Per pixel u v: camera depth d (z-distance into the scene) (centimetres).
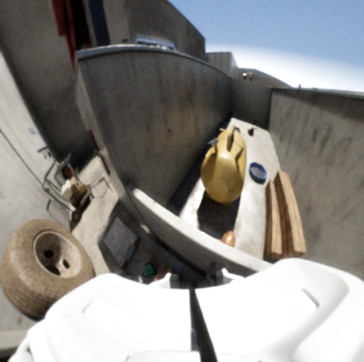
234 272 21.1
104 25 10.8
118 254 51.2
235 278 7.3
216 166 43.8
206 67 57.6
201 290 6.0
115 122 23.4
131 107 26.5
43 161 89.6
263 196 58.8
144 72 24.6
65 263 58.2
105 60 12.7
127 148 30.5
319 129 21.0
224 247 19.1
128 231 61.9
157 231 41.9
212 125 103.0
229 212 56.5
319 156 22.2
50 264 33.7
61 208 111.9
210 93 77.2
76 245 73.5
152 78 28.4
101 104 17.4
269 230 39.5
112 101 20.0
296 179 43.9
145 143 37.2
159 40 412.4
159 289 6.2
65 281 30.9
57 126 167.6
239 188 43.3
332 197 13.2
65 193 101.0
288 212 31.1
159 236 48.1
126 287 5.6
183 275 45.3
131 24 225.3
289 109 55.3
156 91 32.6
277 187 46.6
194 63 44.7
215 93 88.1
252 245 42.1
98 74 13.1
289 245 24.5
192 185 72.0
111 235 59.4
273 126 106.1
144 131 34.9
